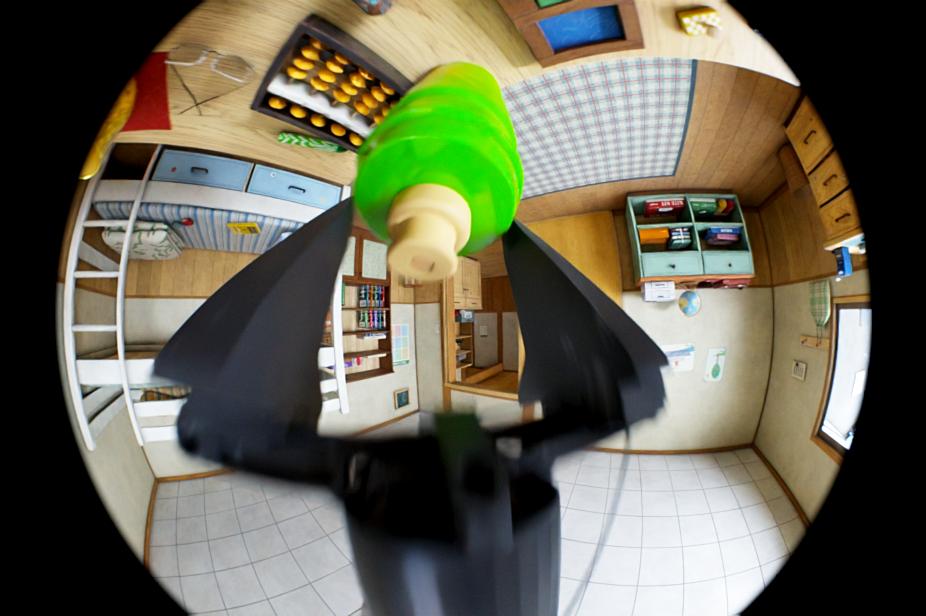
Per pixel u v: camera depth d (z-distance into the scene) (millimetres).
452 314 3099
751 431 818
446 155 58
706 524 455
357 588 525
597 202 1742
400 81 159
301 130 211
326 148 255
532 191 1682
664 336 1594
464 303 3640
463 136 54
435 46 127
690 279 1196
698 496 735
